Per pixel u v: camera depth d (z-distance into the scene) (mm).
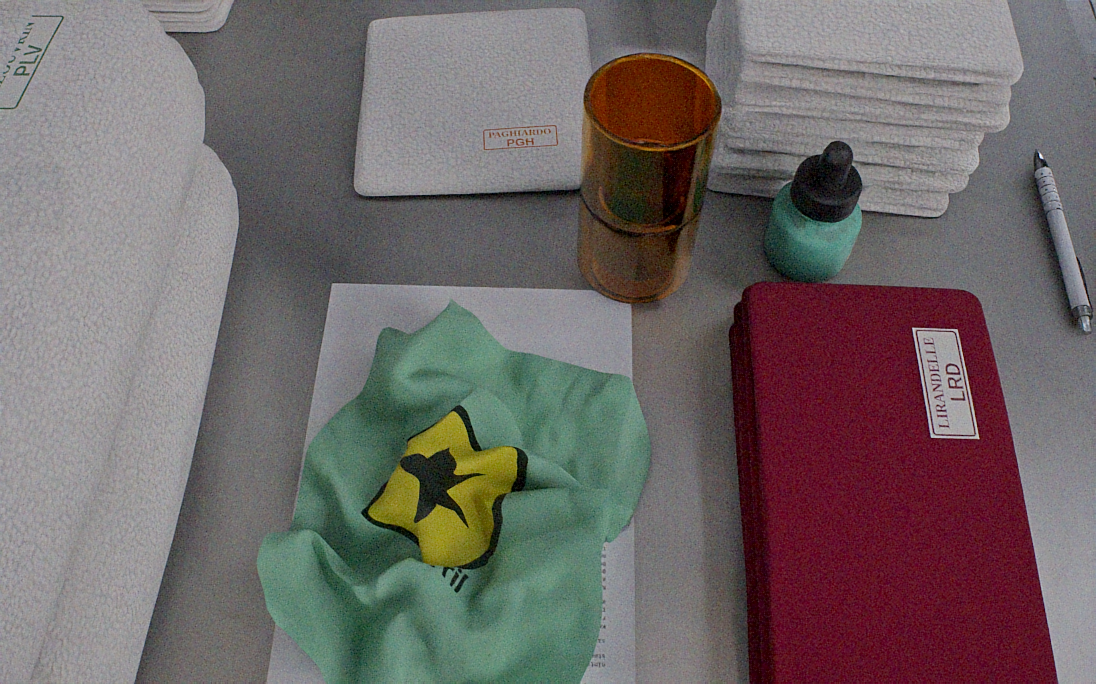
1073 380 530
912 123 525
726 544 479
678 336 540
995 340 543
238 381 520
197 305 475
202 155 509
